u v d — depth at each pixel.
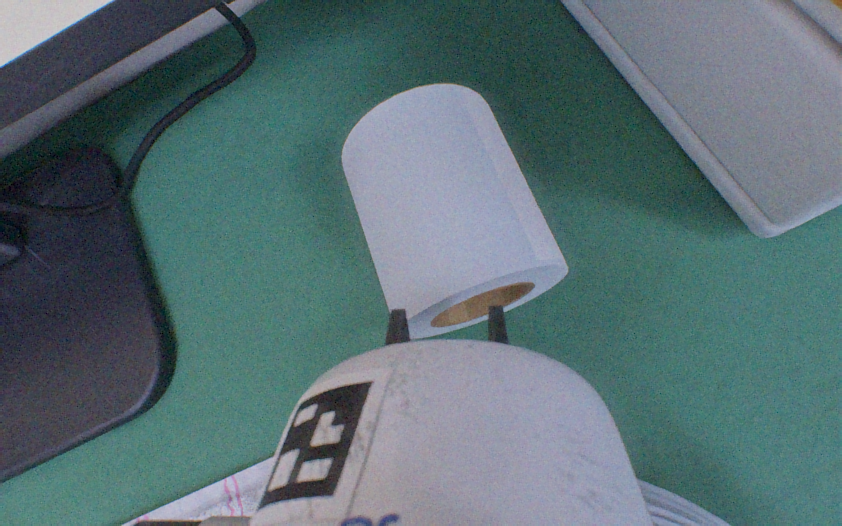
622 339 0.182
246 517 0.081
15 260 0.259
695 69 0.157
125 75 0.312
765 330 0.171
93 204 0.245
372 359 0.087
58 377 0.229
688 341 0.176
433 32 0.249
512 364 0.081
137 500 0.212
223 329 0.227
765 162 0.148
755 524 0.155
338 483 0.065
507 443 0.067
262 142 0.256
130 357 0.222
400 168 0.148
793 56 0.120
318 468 0.069
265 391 0.212
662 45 0.167
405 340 0.116
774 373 0.166
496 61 0.234
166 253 0.250
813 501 0.153
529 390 0.076
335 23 0.268
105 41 0.142
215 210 0.250
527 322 0.193
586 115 0.213
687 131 0.180
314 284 0.222
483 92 0.230
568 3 0.216
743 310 0.175
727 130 0.157
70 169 0.270
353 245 0.223
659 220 0.192
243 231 0.241
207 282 0.238
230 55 0.282
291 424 0.085
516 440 0.067
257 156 0.254
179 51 0.313
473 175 0.143
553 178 0.208
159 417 0.222
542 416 0.072
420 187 0.143
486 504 0.058
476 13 0.245
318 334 0.214
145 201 0.264
